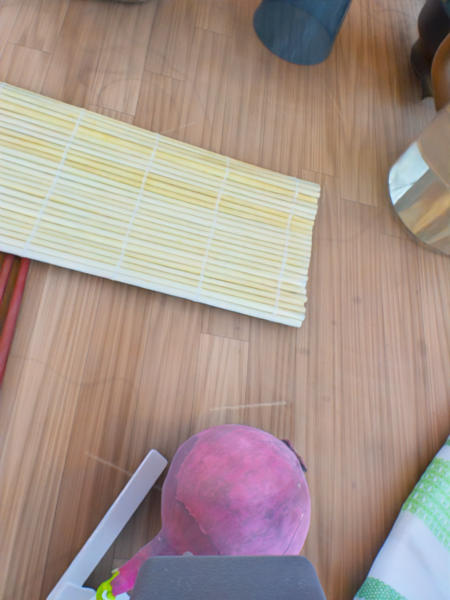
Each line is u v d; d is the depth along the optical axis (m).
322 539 0.290
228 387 0.308
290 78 0.421
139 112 0.366
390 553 0.282
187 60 0.398
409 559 0.280
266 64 0.420
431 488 0.303
